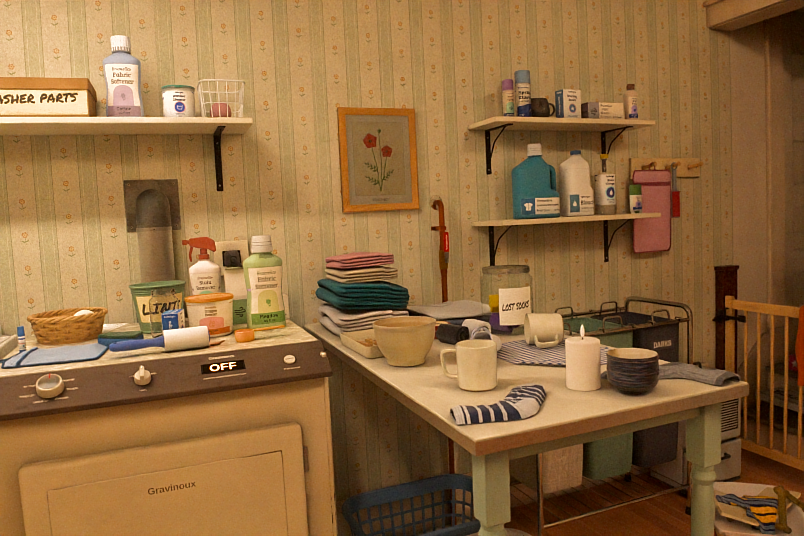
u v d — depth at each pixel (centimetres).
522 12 247.1
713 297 295.2
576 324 256.8
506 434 102.3
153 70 197.6
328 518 146.8
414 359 150.4
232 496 133.3
